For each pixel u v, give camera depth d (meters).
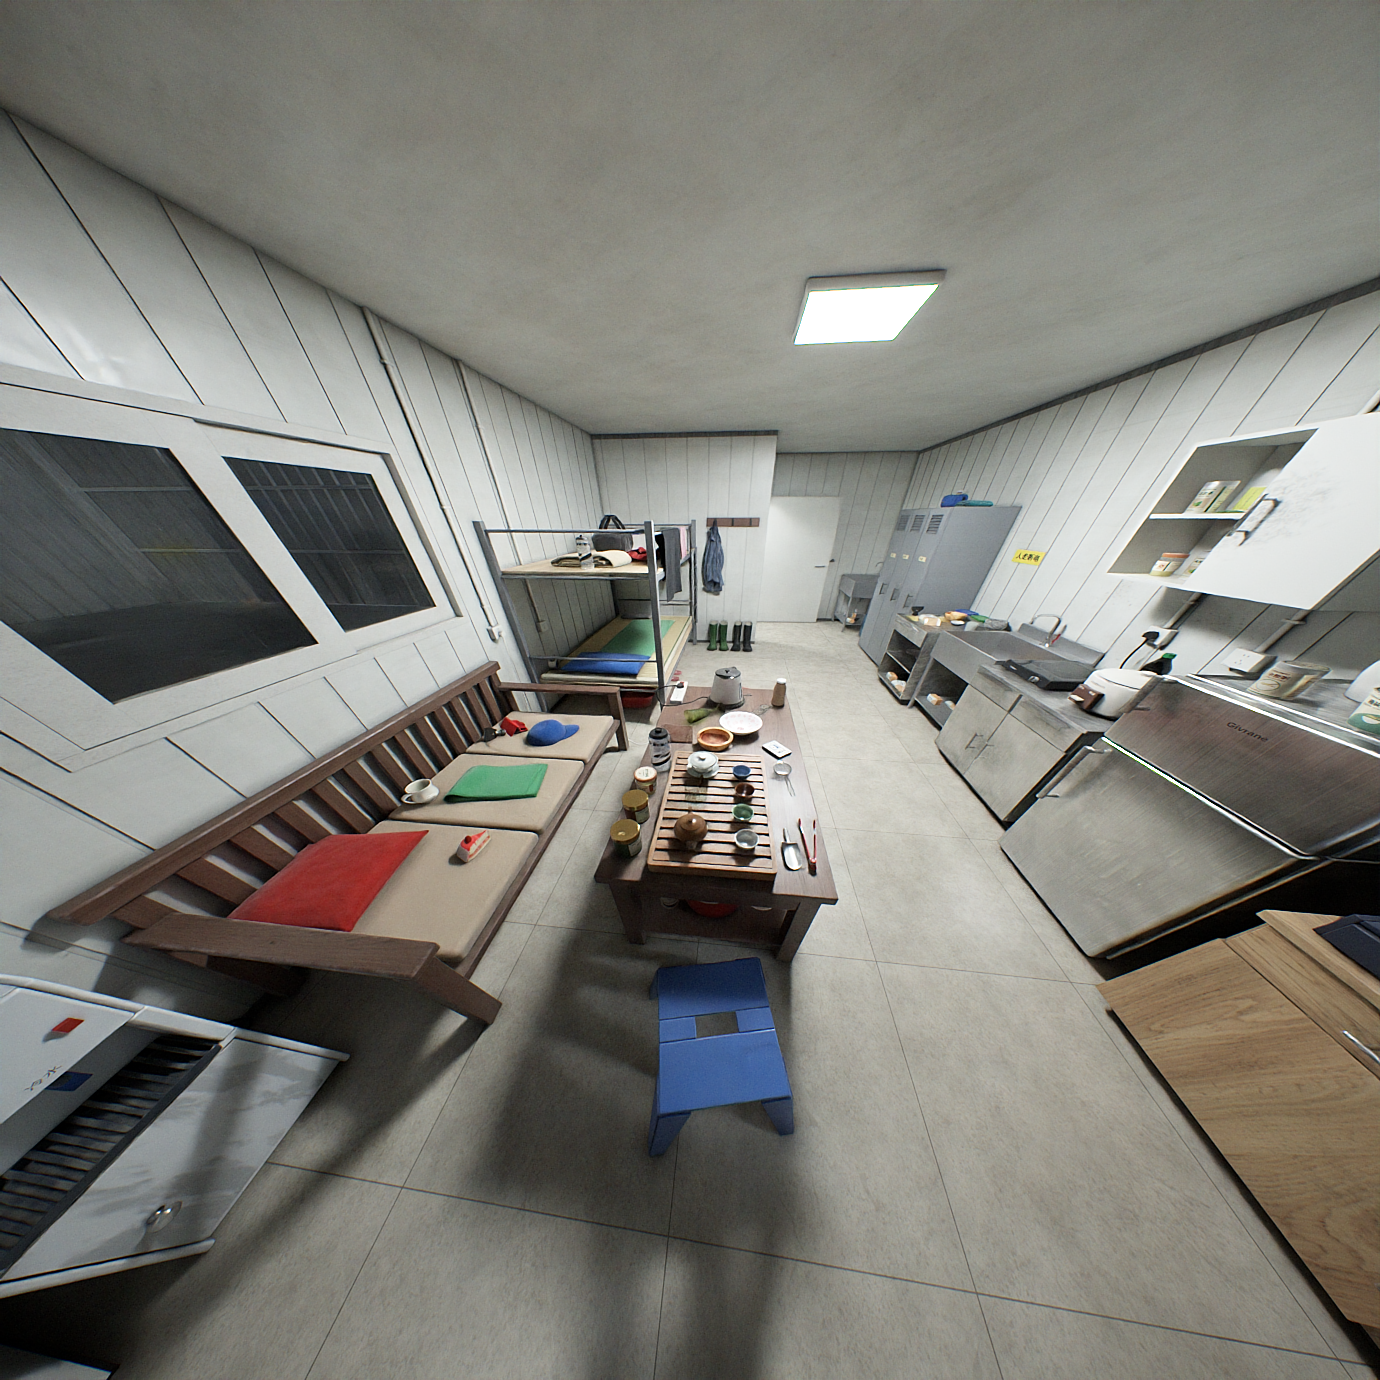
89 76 0.588
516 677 2.273
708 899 0.973
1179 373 1.577
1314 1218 0.679
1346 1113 0.653
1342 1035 0.663
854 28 0.532
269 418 1.017
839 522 4.386
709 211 0.849
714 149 0.706
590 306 1.229
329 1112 0.900
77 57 0.564
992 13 0.516
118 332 0.766
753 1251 0.729
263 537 1.021
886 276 1.065
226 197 0.810
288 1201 0.783
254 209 0.842
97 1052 0.647
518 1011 1.084
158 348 0.819
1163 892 0.996
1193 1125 0.879
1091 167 0.744
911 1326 0.661
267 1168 0.823
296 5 0.507
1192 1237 0.742
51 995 0.533
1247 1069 0.776
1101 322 1.335
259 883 1.065
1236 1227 0.753
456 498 1.700
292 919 0.951
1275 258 1.006
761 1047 0.745
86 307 0.727
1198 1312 0.672
